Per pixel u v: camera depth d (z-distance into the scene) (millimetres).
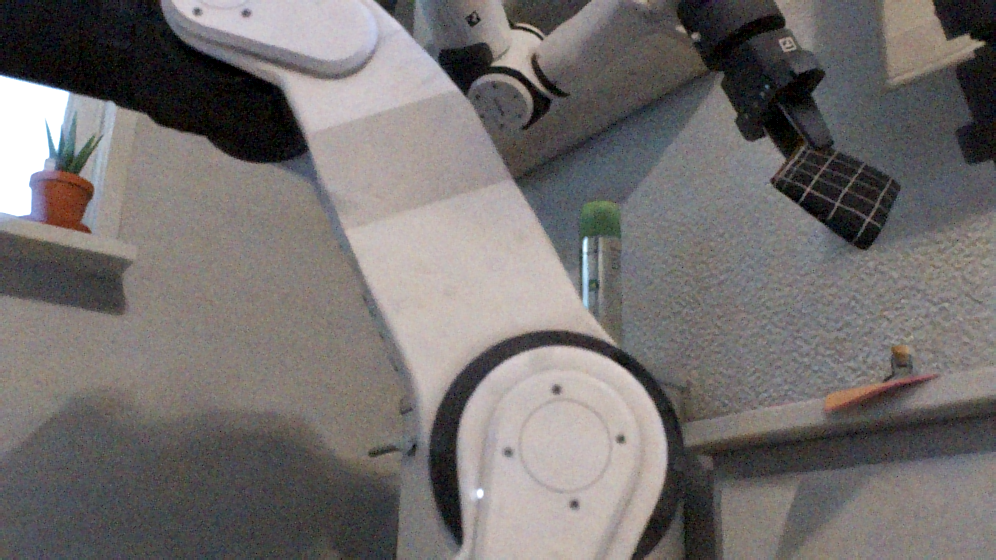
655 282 1371
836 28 1193
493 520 488
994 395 549
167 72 626
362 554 1736
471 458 507
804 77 921
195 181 1738
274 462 1688
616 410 509
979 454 564
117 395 1569
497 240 588
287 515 1677
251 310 1735
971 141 612
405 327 567
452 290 576
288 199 1833
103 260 1524
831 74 1184
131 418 1572
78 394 1536
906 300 1032
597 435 504
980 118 606
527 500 492
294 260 1808
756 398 1174
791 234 1183
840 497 635
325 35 588
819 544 641
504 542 485
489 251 585
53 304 1550
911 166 1062
